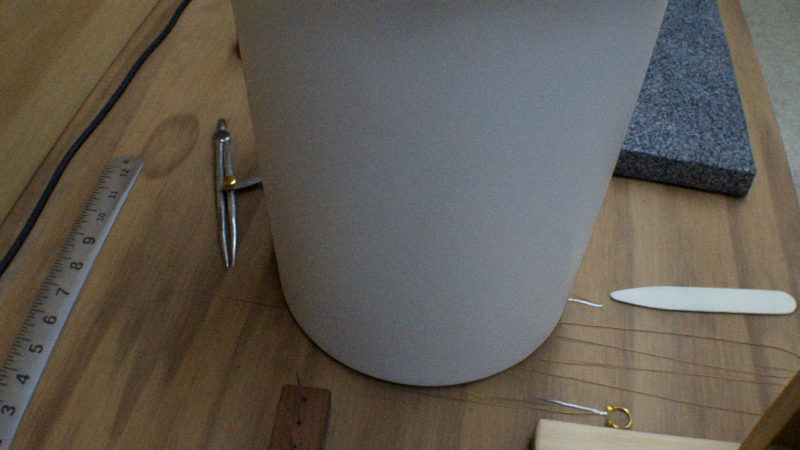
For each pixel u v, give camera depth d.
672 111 0.672
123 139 0.671
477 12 0.300
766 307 0.560
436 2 0.297
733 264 0.595
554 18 0.307
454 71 0.324
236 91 0.720
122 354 0.520
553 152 0.370
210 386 0.506
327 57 0.337
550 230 0.418
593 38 0.326
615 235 0.612
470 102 0.336
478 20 0.303
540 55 0.322
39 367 0.505
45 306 0.541
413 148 0.358
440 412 0.500
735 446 0.460
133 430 0.480
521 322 0.477
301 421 0.465
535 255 0.428
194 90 0.720
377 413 0.498
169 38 0.780
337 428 0.490
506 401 0.507
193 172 0.644
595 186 0.422
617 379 0.520
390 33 0.314
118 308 0.546
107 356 0.518
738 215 0.633
